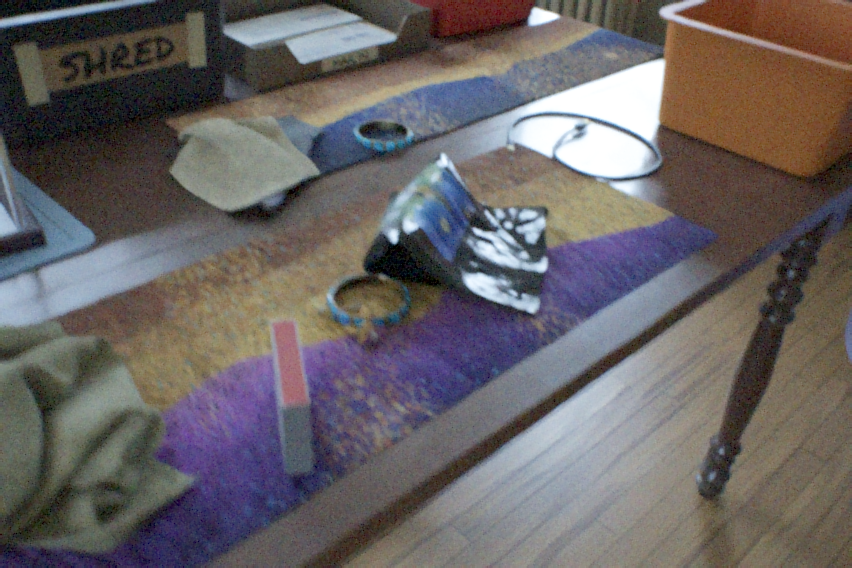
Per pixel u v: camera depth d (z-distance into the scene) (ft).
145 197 2.823
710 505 4.999
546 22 4.766
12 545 1.597
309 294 2.387
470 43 4.374
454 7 4.353
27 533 1.633
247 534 1.681
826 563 4.688
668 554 4.680
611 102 3.801
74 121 3.164
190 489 1.770
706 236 2.806
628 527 4.825
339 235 2.670
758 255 2.780
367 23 4.453
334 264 2.526
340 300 2.370
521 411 2.035
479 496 4.958
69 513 1.673
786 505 5.032
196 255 2.539
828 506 5.044
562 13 10.279
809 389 5.961
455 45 4.333
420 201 2.506
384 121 3.366
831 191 3.154
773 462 5.330
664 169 3.235
